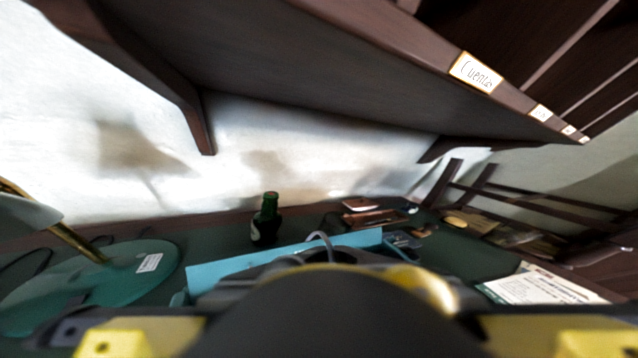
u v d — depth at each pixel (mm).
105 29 66
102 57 83
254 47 85
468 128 287
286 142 352
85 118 219
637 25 148
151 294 217
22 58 170
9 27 155
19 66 173
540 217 674
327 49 78
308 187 497
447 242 424
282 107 295
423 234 427
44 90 190
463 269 335
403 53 75
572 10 103
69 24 62
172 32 80
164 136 266
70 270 218
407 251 235
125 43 77
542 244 581
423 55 78
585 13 99
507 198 471
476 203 856
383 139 449
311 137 365
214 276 154
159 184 326
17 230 85
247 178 391
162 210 377
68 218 315
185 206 391
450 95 122
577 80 176
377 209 570
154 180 316
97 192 297
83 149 243
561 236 607
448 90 112
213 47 91
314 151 398
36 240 277
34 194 266
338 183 535
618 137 521
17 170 236
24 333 160
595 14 97
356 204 526
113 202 322
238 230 367
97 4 63
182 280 240
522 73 123
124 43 76
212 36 79
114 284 208
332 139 389
